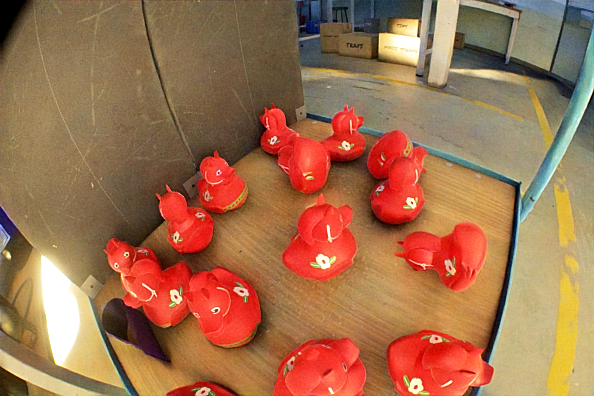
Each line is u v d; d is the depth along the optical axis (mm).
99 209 204
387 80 1292
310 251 246
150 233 300
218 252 291
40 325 100
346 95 1093
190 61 252
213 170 288
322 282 270
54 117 102
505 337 356
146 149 252
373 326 235
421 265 245
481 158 744
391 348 181
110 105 174
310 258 246
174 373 174
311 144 319
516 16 1819
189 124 303
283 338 222
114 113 184
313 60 1718
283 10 338
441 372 138
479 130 891
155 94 229
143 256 230
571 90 2157
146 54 186
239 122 393
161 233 307
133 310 190
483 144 811
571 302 384
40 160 99
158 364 176
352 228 325
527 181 672
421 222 333
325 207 232
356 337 226
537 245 498
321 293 260
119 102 184
